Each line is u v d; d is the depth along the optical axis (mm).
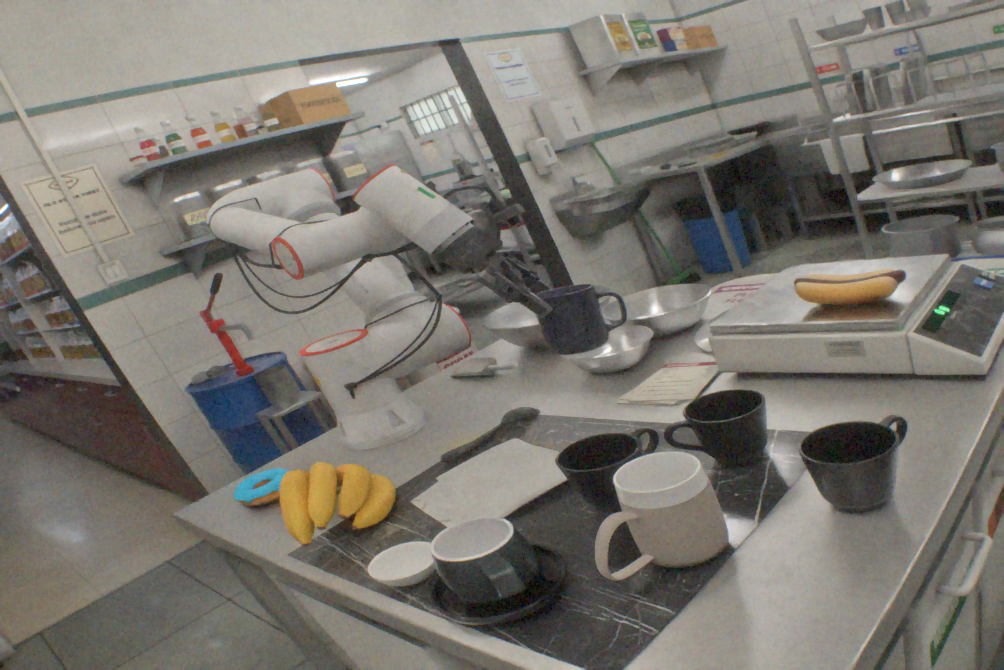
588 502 771
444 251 944
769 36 4669
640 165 4557
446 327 1223
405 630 701
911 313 876
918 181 2835
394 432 1174
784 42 4631
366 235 1000
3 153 2227
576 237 4152
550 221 4012
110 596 2464
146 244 2573
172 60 2611
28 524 3519
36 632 2317
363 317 3212
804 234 4744
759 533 656
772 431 842
